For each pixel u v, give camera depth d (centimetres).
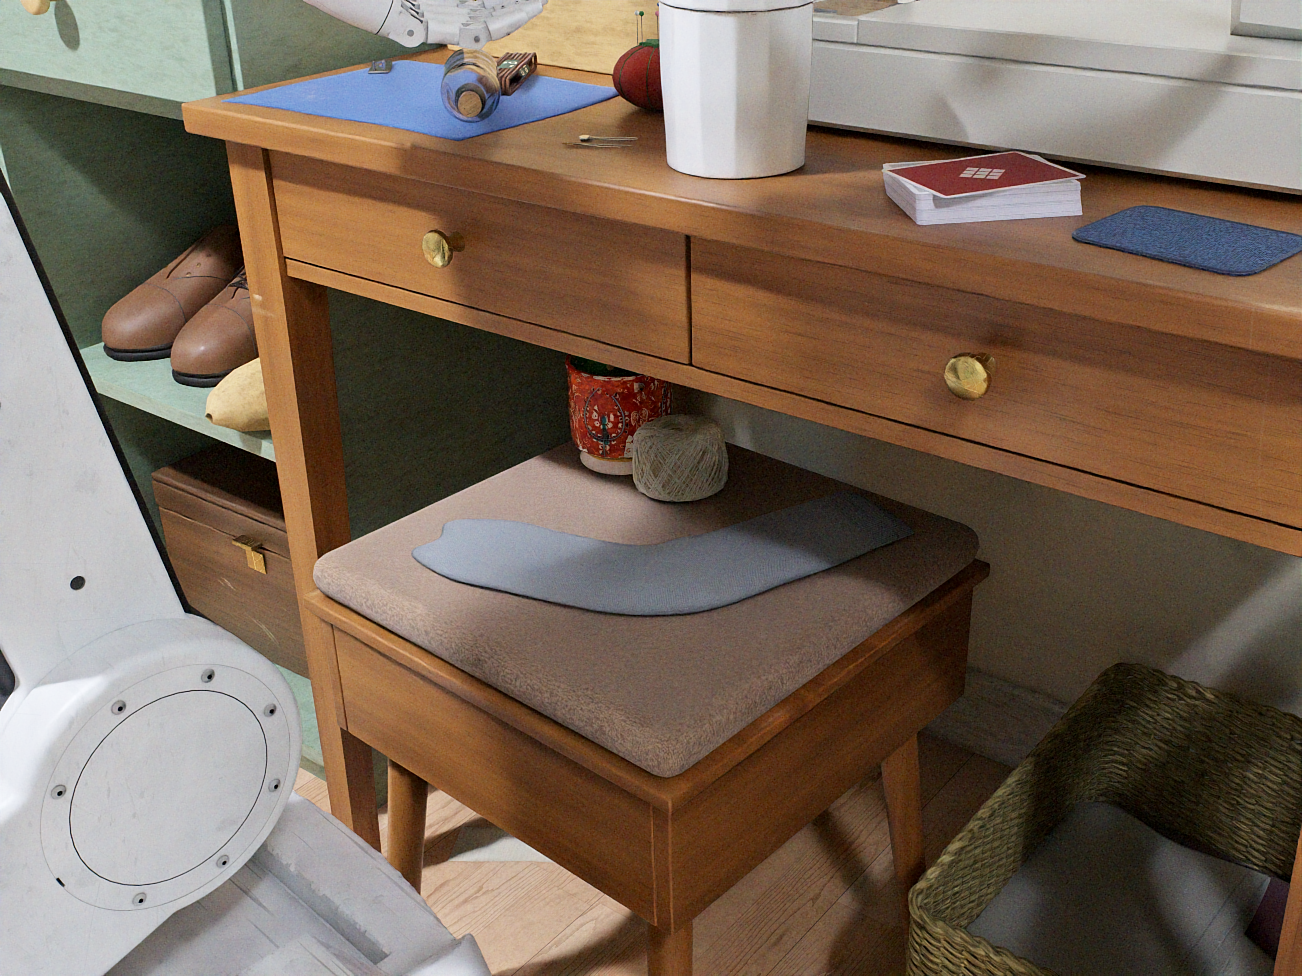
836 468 153.9
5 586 67.0
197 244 154.2
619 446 113.0
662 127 95.4
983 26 83.4
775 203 78.8
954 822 145.0
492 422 147.1
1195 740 126.1
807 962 128.7
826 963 128.6
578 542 103.6
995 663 150.5
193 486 156.3
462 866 140.9
